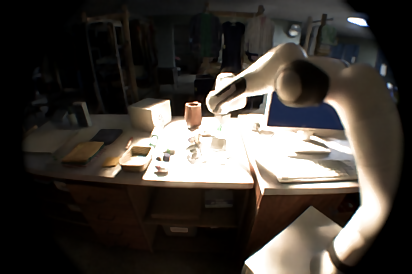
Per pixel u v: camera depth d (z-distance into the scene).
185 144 1.037
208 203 1.100
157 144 1.027
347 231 0.357
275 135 1.030
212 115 3.736
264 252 0.514
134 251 1.212
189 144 1.039
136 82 3.736
